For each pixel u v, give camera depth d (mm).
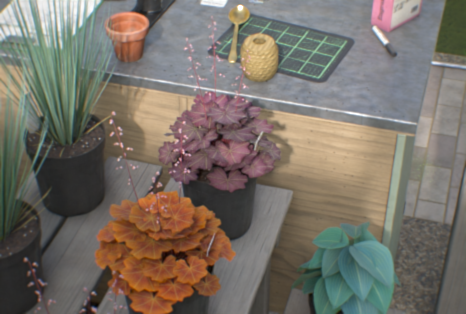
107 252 1477
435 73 3685
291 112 1945
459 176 3150
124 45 2014
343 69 2039
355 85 1987
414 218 2976
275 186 2092
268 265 1910
